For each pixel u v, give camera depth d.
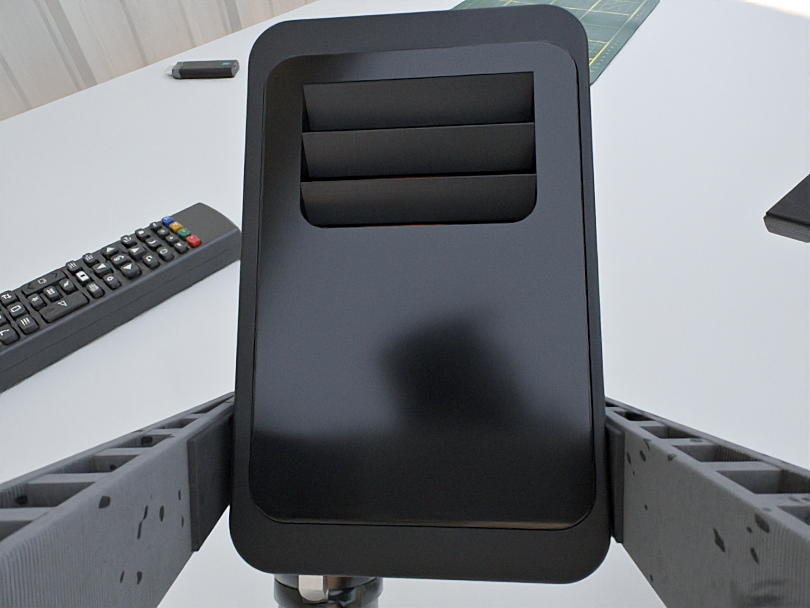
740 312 0.267
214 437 0.075
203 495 0.071
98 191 0.373
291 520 0.073
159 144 0.421
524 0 0.658
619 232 0.318
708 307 0.270
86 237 0.333
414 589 0.180
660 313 0.269
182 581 0.184
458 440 0.072
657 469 0.060
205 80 0.514
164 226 0.304
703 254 0.301
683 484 0.055
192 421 0.078
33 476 0.054
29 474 0.054
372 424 0.073
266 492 0.074
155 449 0.062
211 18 0.727
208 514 0.073
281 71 0.082
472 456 0.072
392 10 0.657
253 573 0.185
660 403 0.230
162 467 0.061
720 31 0.559
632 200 0.342
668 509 0.058
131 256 0.285
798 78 0.467
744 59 0.502
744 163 0.369
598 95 0.458
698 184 0.352
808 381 0.236
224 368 0.253
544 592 0.178
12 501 0.051
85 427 0.231
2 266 0.315
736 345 0.252
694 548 0.053
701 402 0.230
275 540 0.073
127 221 0.345
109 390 0.246
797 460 0.209
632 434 0.067
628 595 0.176
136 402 0.240
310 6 0.681
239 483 0.075
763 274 0.287
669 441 0.063
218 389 0.244
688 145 0.390
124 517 0.053
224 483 0.079
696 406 0.228
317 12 0.661
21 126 0.452
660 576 0.060
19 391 0.247
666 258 0.299
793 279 0.283
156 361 0.257
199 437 0.070
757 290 0.278
